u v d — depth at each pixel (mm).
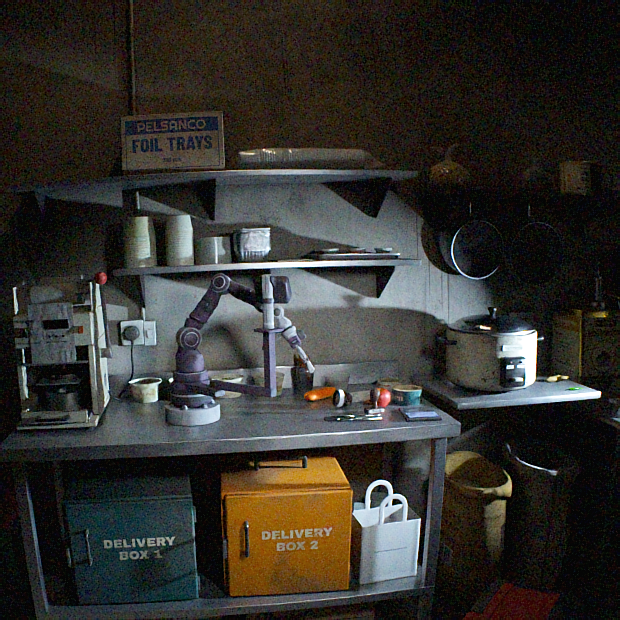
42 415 1905
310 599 1949
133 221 2090
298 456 2113
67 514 1895
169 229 2093
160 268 2050
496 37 2186
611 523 1943
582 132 2269
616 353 2178
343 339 2392
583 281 2387
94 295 2029
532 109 2248
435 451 1867
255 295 1919
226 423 1961
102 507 1898
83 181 1988
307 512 1927
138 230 2091
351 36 2178
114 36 2147
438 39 2187
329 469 2092
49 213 2262
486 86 2227
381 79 2213
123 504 1902
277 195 2284
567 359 2272
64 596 2018
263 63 2189
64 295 1970
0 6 2099
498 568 2055
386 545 1996
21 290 2042
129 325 2313
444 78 2218
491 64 2209
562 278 2382
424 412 1918
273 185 2277
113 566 1937
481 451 2502
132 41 2138
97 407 2003
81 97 2187
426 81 2219
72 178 2242
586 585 2117
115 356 2369
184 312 2350
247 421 1972
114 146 2227
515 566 2161
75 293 1993
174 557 1945
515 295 2387
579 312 2164
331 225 2312
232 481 2033
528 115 2252
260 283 1726
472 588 2068
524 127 2261
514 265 2364
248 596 1993
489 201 2314
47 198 2235
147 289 2329
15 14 2109
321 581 1972
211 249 2207
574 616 1427
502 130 2262
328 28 2170
